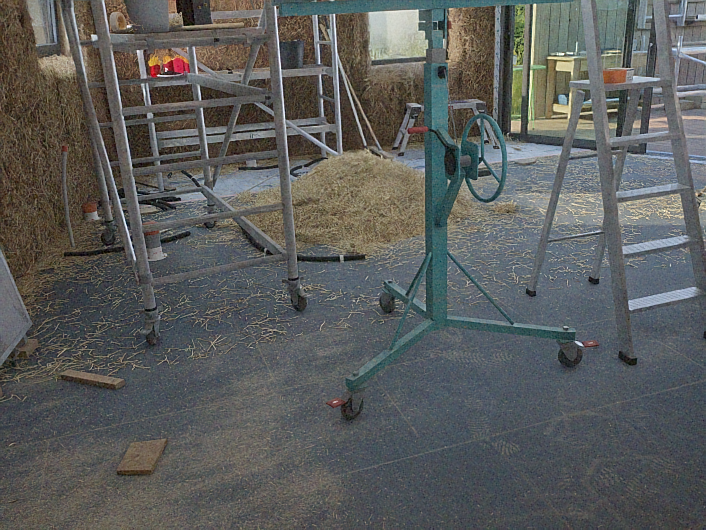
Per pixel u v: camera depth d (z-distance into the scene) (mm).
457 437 2305
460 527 1902
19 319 3009
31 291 3798
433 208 2548
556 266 3782
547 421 2368
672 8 8970
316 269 3926
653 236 4185
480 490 2044
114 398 2662
